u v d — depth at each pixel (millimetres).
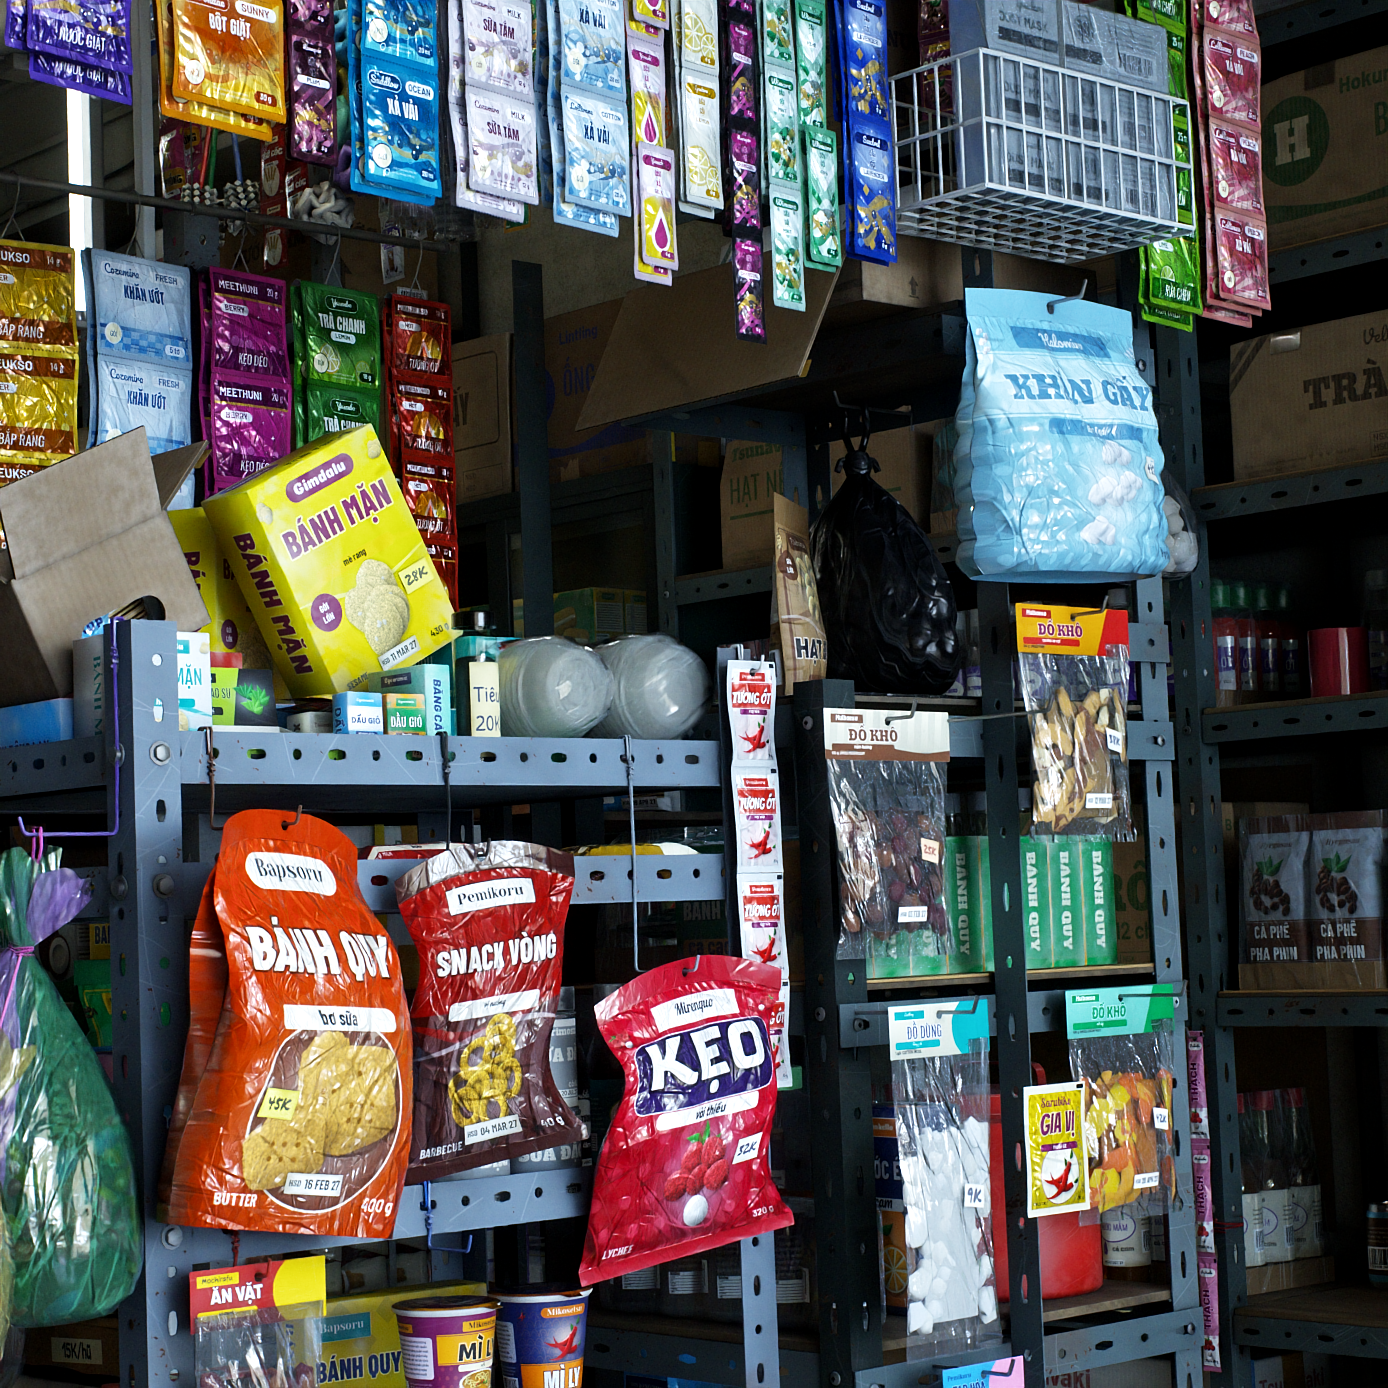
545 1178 2404
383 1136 2160
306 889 2163
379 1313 2708
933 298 2821
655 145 2356
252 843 2134
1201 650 3942
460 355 5240
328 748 2294
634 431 4885
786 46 2469
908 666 3013
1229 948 4040
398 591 2543
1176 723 3952
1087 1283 2838
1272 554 4299
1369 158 3782
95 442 2684
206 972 2096
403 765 2342
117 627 2193
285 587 2471
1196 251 2822
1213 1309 3856
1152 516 2647
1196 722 3927
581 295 5495
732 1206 2454
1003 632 2711
